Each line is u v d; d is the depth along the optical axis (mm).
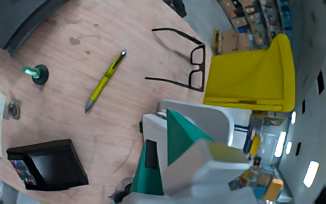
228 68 1079
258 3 1943
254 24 2498
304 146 1363
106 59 203
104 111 205
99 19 184
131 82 237
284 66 570
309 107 1561
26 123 109
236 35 1837
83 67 178
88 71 184
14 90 92
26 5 53
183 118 81
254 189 1514
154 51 267
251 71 876
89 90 187
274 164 4148
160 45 276
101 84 191
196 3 1732
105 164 203
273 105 686
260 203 1184
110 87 211
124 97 229
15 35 60
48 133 138
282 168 2933
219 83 1183
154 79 244
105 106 206
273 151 4598
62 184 114
